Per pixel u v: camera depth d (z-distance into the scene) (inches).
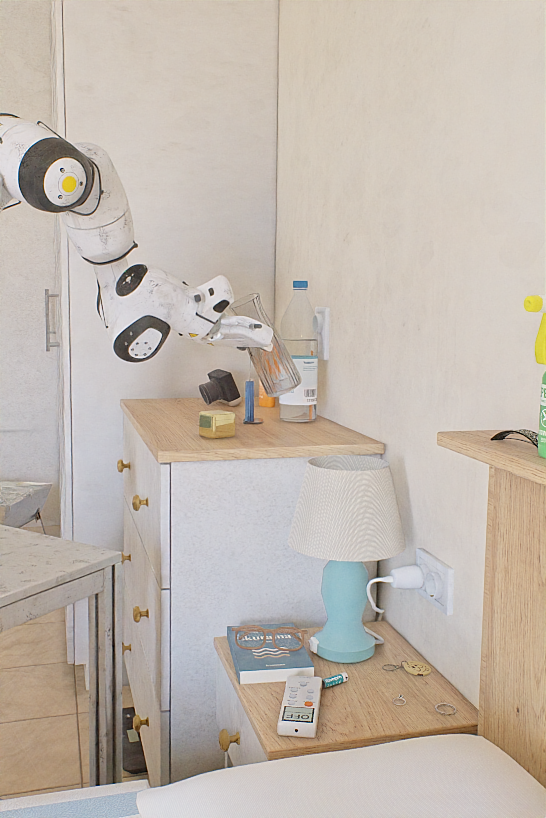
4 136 46.26
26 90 139.79
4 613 45.91
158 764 63.46
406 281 59.62
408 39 58.67
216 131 89.74
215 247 91.28
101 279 59.75
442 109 53.86
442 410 54.56
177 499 60.14
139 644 76.01
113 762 54.95
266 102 90.79
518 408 45.77
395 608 62.71
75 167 45.69
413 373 58.76
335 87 73.34
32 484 136.96
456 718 49.32
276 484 62.04
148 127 87.79
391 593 63.39
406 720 48.97
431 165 55.49
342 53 71.50
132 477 79.79
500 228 47.25
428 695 52.10
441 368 54.58
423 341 57.11
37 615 47.97
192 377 92.42
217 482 60.79
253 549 62.20
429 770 34.03
